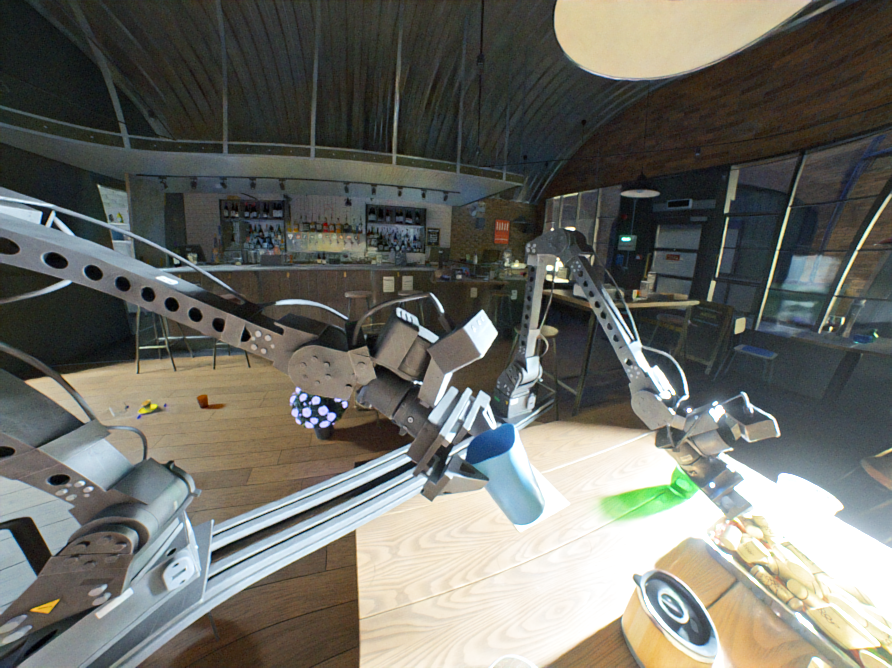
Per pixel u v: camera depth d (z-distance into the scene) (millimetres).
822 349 2277
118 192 3848
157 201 2487
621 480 609
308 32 2698
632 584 380
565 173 5816
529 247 679
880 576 415
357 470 575
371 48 3032
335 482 536
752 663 307
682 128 3384
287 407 2001
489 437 319
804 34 2325
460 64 3422
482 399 335
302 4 2384
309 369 260
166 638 294
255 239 4755
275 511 447
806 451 1601
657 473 624
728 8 290
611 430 809
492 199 6401
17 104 2213
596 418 875
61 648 251
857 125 2086
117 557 248
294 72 3218
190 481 324
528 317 764
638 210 4246
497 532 485
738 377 2805
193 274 2708
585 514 521
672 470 630
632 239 4316
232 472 1322
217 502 1130
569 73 3534
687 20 313
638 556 424
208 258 4647
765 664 309
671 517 497
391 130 4479
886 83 2013
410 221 5552
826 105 2207
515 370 758
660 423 433
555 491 583
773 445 1658
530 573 406
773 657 315
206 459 1375
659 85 3507
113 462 265
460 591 377
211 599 320
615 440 761
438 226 6115
